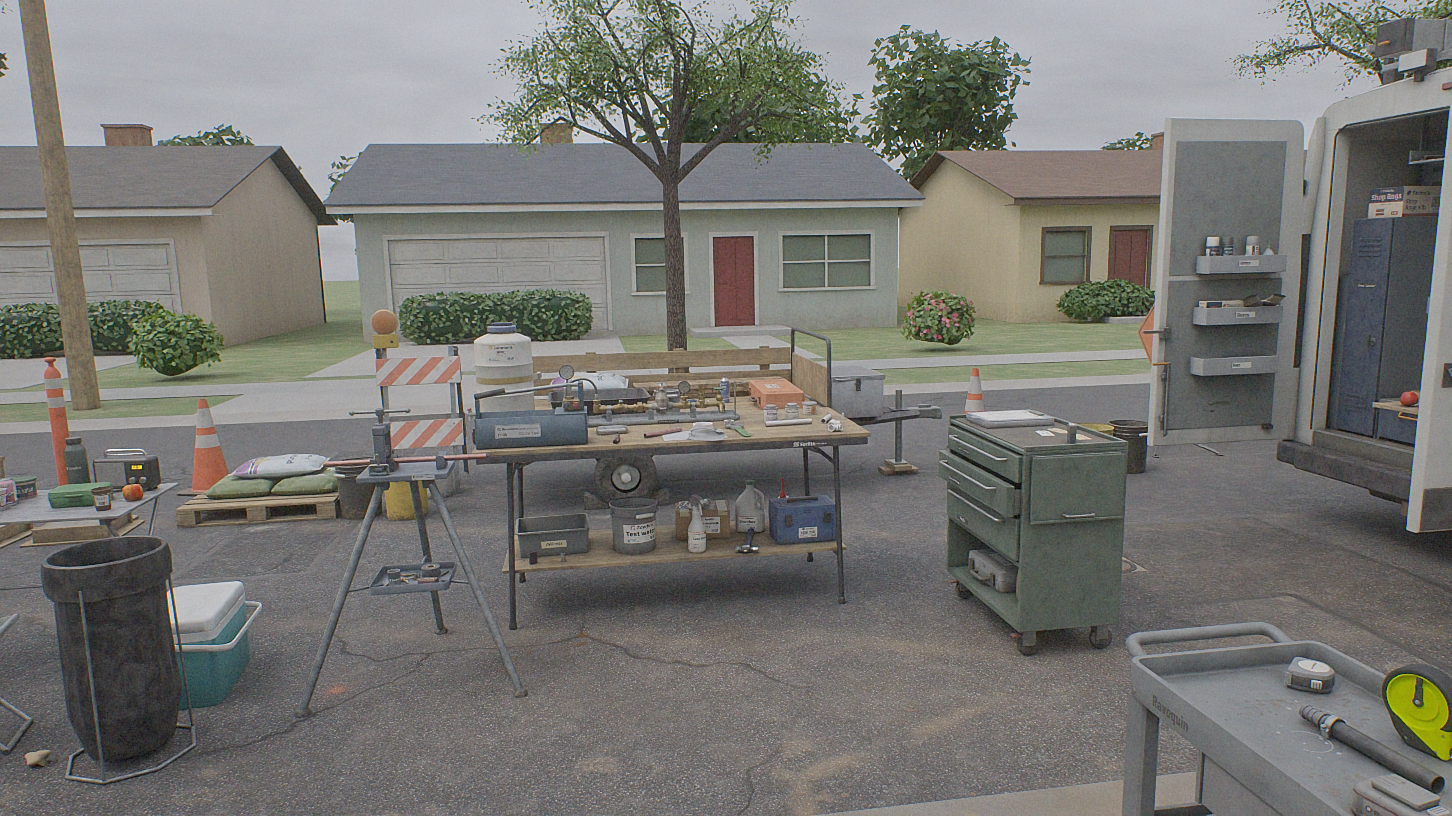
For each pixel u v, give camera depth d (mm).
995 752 3121
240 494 6229
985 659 3836
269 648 4094
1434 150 5419
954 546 4506
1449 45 5072
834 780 2974
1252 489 6438
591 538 4720
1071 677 3658
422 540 3910
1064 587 3783
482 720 3411
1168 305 5431
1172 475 6882
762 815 2796
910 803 2841
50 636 4279
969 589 4269
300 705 3474
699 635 4140
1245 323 5395
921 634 4101
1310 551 5108
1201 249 5407
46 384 6675
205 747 3259
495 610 4487
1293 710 1739
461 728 3356
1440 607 4285
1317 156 5447
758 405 6595
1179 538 5384
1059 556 3756
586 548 4482
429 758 3157
